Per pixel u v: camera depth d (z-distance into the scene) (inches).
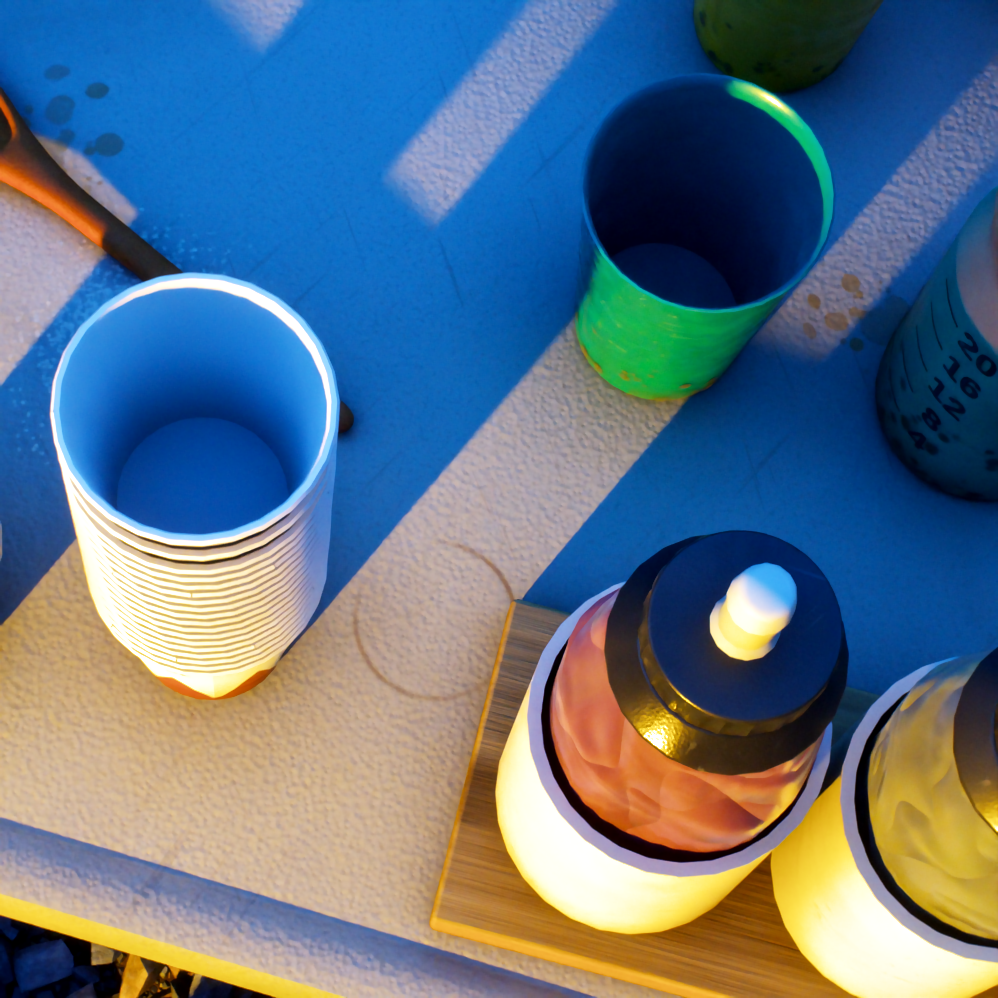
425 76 37.88
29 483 35.70
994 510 36.67
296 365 27.98
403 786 34.91
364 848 34.64
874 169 38.02
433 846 34.72
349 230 37.12
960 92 38.47
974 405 33.72
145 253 36.28
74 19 37.70
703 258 37.25
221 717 34.99
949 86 38.48
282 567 28.59
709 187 35.64
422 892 34.53
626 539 36.14
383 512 35.97
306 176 37.30
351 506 35.96
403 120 37.66
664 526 36.23
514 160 37.62
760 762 26.79
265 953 34.16
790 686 26.01
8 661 34.98
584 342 36.36
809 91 38.29
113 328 27.56
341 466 36.11
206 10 37.91
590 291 34.40
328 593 35.59
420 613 35.61
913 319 34.80
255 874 34.43
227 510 29.94
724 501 36.40
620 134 33.70
